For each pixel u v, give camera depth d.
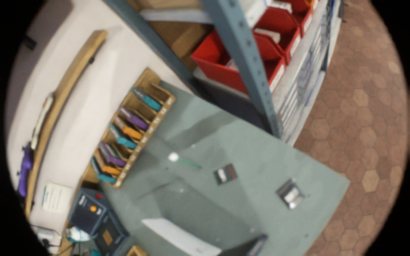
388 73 0.917
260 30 0.583
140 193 0.459
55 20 0.271
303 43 0.525
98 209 0.449
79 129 0.463
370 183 0.795
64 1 0.261
